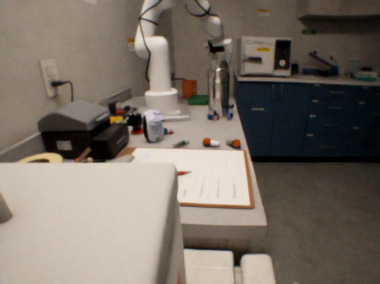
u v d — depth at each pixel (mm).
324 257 1228
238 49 2186
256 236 340
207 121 803
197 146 606
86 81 845
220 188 418
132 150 590
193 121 808
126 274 101
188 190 416
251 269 316
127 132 636
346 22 2148
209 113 854
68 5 691
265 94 2026
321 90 1945
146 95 828
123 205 151
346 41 2227
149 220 137
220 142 626
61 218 137
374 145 2102
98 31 903
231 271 311
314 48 2306
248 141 2240
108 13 975
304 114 2061
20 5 513
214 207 372
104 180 181
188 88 1139
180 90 2682
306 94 1979
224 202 379
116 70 1111
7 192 164
